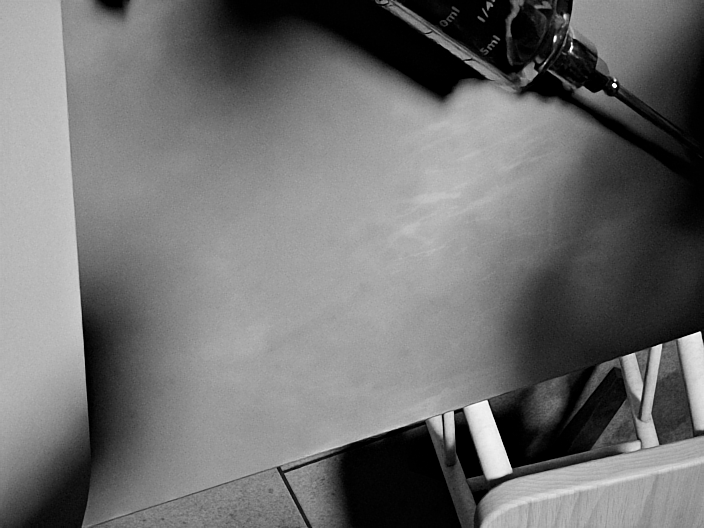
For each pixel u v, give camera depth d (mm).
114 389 284
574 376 1573
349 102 231
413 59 225
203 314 270
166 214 244
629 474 934
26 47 74
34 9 75
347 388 300
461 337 292
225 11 210
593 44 215
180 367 282
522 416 1623
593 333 301
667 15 228
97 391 284
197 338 275
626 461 942
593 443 1643
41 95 79
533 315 291
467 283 277
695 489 963
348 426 313
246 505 1671
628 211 268
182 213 245
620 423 1680
